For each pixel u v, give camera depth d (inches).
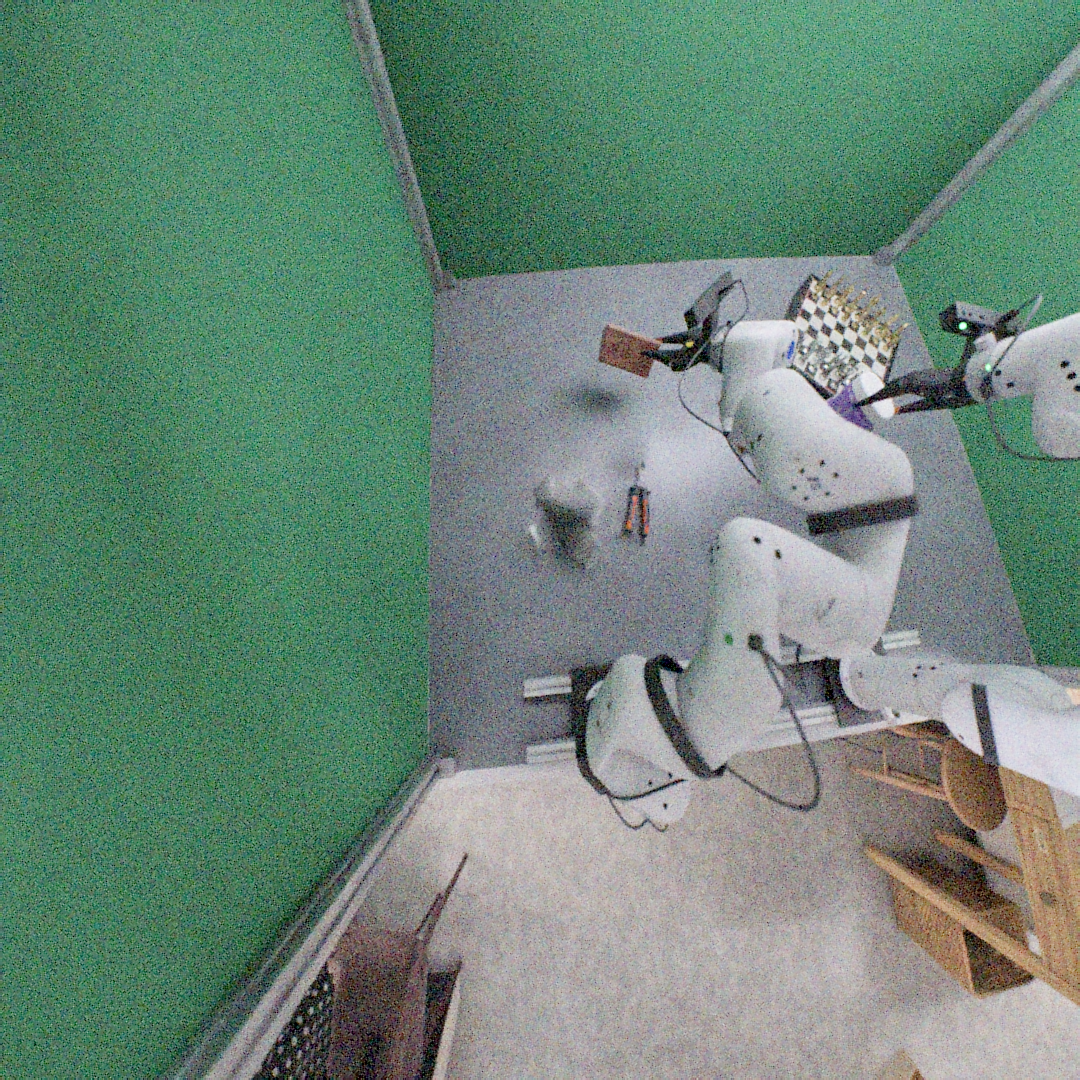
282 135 13.56
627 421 34.45
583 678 27.63
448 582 30.89
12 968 4.95
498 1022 50.66
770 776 58.31
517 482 33.03
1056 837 31.18
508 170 29.35
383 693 20.59
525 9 20.79
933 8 20.76
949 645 29.22
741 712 10.76
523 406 34.91
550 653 29.45
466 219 32.79
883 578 10.23
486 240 34.94
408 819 19.95
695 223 35.14
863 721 26.63
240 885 9.86
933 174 30.99
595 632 29.82
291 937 11.11
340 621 16.56
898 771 56.09
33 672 5.71
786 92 25.42
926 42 22.40
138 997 6.82
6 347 5.48
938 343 35.26
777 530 11.02
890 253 38.02
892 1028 49.37
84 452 6.76
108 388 7.26
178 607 8.74
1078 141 23.09
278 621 12.45
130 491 7.68
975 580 30.54
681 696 13.09
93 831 6.42
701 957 52.40
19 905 5.16
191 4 9.18
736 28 22.10
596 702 15.95
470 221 33.01
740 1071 48.75
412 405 29.10
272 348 12.82
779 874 54.88
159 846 7.71
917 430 34.19
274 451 12.73
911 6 20.77
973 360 16.63
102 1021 6.10
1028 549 28.89
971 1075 47.38
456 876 51.38
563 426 34.36
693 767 12.53
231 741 10.07
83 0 6.43
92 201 6.87
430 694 28.74
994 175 28.73
